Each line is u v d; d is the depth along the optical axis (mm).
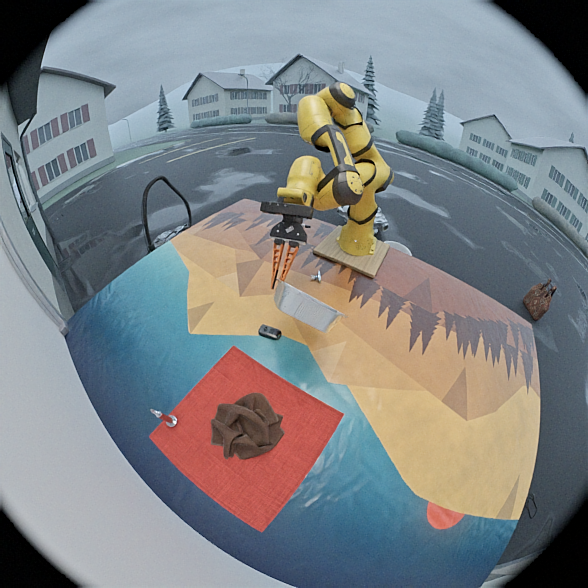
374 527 292
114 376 523
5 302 216
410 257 971
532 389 463
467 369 569
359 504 341
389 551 233
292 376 577
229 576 155
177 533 222
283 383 561
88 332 617
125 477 286
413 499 328
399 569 180
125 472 305
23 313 308
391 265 918
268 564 229
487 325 693
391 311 739
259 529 299
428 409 496
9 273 280
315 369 592
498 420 426
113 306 712
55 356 404
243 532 290
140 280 816
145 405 482
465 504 274
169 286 794
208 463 403
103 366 538
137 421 446
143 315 692
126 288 782
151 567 84
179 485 352
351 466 411
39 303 468
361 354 625
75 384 428
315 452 438
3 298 210
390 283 838
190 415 482
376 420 489
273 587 159
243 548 258
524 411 416
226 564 195
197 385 541
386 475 386
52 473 102
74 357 537
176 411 484
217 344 635
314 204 623
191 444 430
